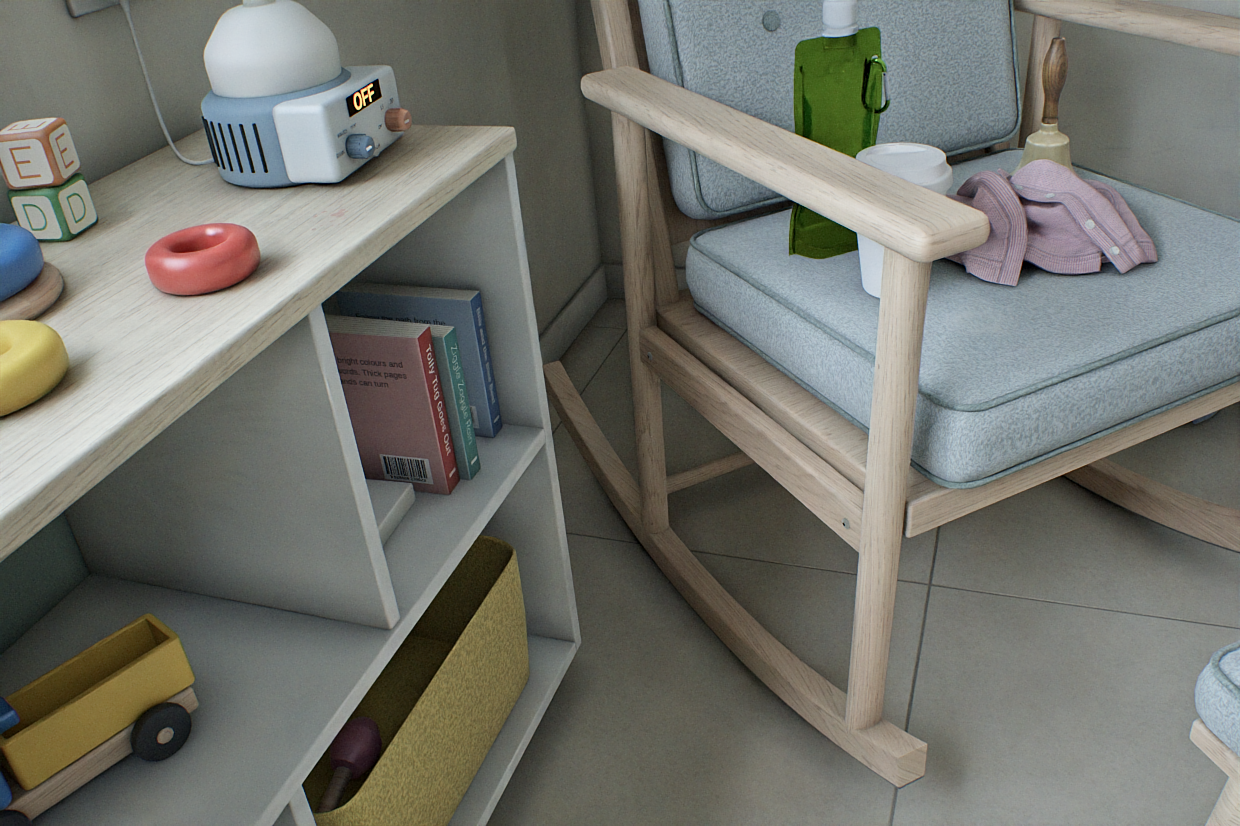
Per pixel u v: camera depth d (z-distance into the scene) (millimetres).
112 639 747
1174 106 1642
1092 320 941
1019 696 1181
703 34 1123
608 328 2023
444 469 982
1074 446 926
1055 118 1177
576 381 1862
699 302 1200
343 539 807
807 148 866
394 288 1034
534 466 1114
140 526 881
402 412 960
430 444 970
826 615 1317
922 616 1301
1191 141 1659
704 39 1125
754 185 1187
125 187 887
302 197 825
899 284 770
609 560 1442
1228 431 1572
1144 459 1532
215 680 814
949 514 922
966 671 1219
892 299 779
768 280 1077
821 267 1081
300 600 862
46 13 864
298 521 813
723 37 1133
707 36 1126
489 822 1100
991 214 1025
